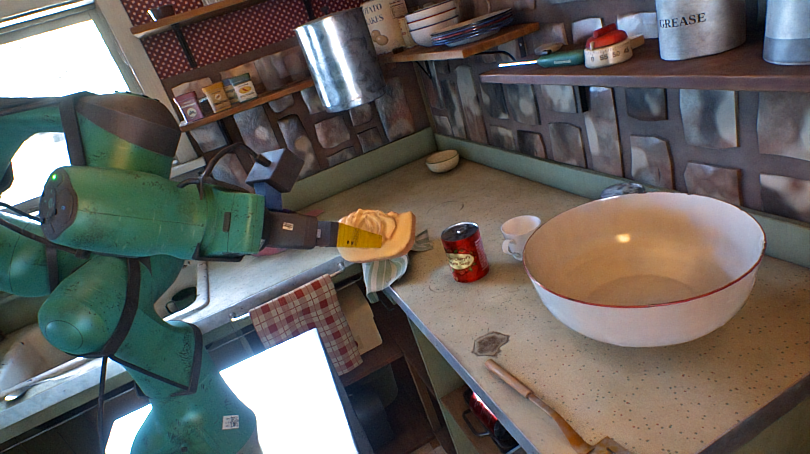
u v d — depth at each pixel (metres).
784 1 0.559
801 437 0.717
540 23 1.228
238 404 0.870
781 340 0.728
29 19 1.559
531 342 0.881
